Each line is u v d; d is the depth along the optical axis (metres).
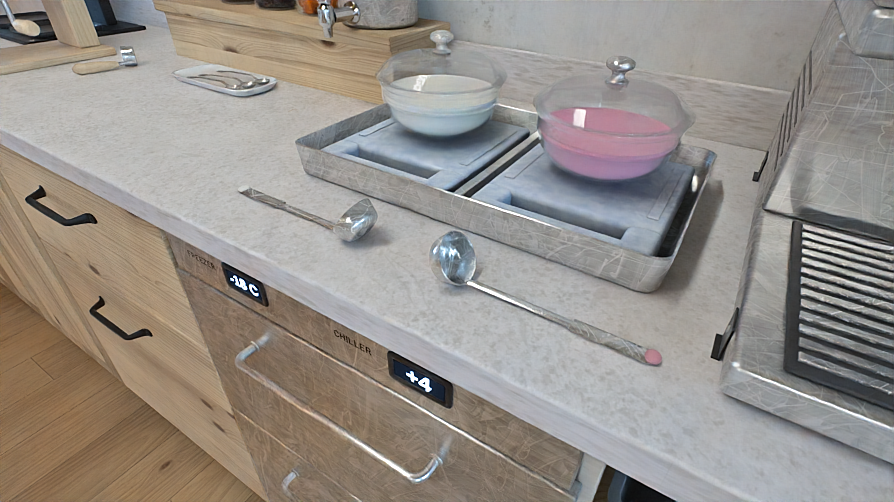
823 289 0.378
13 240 1.167
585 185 0.555
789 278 0.394
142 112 0.815
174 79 0.983
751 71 0.703
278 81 0.986
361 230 0.477
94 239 0.806
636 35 0.763
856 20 0.338
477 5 0.882
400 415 0.508
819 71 0.434
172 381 0.989
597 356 0.375
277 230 0.516
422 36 0.844
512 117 0.741
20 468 1.209
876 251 0.421
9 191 0.967
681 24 0.722
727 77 0.723
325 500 0.804
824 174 0.448
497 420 0.417
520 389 0.352
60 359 1.506
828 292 0.377
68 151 0.676
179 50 1.136
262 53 0.981
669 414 0.332
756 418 0.330
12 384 1.423
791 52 0.667
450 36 0.603
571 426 0.340
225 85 0.935
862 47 0.308
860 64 0.397
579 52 0.823
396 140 0.657
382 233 0.516
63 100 0.859
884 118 0.406
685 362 0.372
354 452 0.629
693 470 0.299
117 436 1.288
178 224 0.547
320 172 0.607
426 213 0.538
